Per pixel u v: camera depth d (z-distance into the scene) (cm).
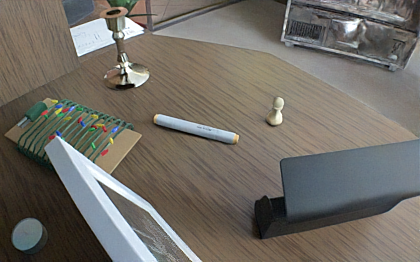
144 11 153.3
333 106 42.6
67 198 30.0
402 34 128.8
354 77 137.6
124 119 39.4
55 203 29.5
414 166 22.2
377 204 21.8
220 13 187.1
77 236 26.9
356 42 140.6
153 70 48.1
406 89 132.9
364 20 130.7
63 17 41.2
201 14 184.5
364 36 136.6
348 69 142.8
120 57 42.9
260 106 42.0
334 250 26.6
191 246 26.9
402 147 22.3
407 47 131.9
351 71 141.5
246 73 48.0
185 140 36.9
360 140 37.6
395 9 120.5
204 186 32.0
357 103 43.4
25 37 38.3
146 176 32.7
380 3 121.7
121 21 38.2
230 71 48.3
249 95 43.8
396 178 21.8
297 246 27.0
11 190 30.2
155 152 35.3
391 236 27.4
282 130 38.6
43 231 25.7
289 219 20.5
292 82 46.7
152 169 33.4
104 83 44.8
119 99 42.5
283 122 39.7
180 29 168.0
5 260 24.1
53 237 26.6
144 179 32.4
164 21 175.8
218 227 28.5
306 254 26.4
